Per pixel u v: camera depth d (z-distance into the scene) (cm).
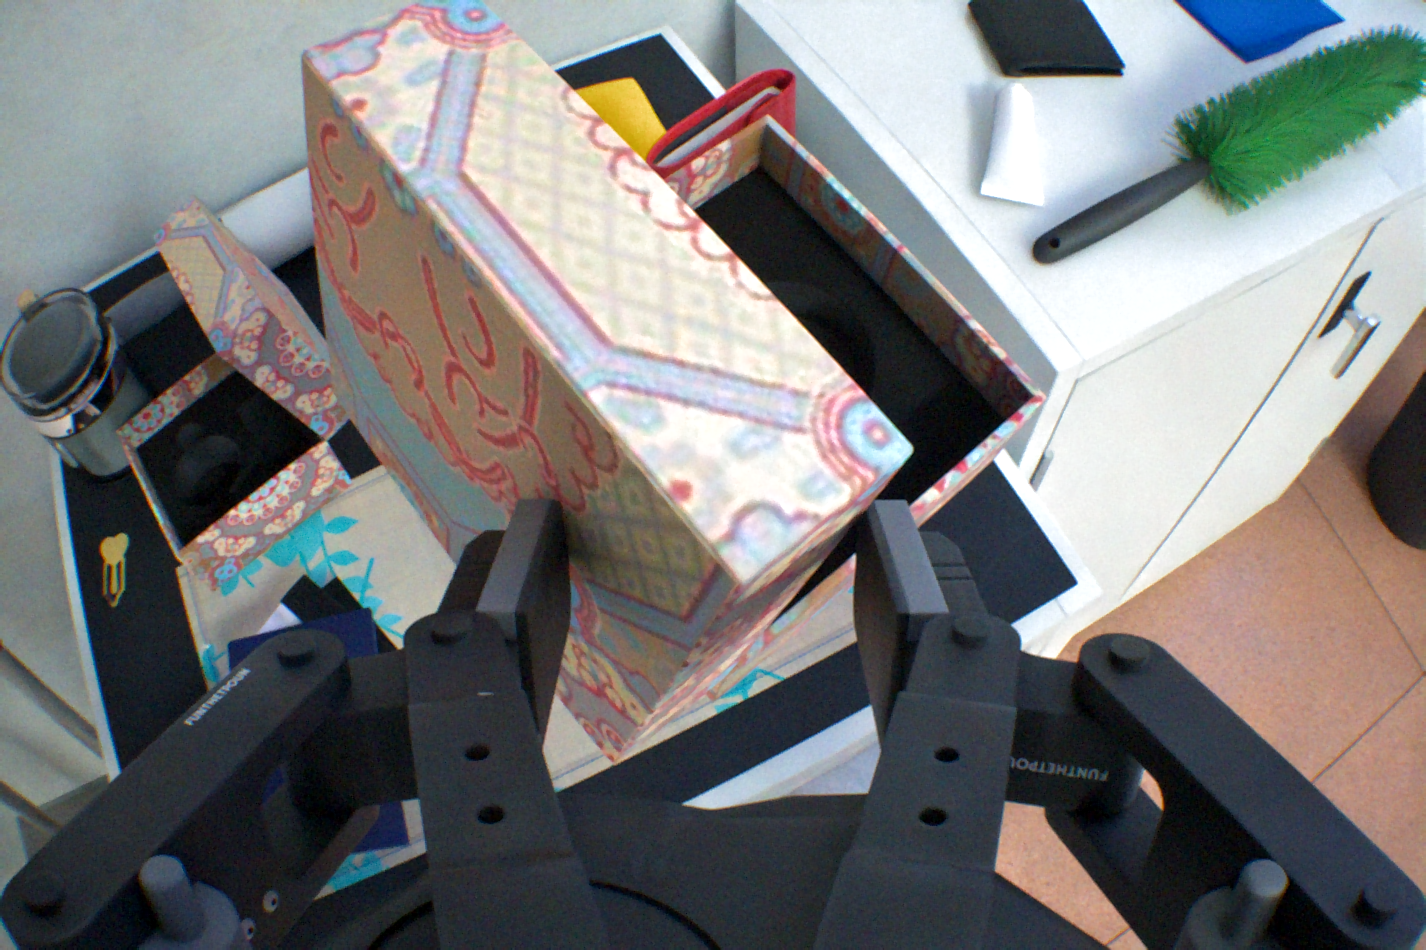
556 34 76.4
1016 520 57.4
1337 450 162.2
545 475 15.7
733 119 52.0
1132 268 66.1
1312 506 157.1
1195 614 148.9
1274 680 143.1
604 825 9.3
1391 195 70.8
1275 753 9.7
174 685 53.1
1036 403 26.3
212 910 8.5
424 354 17.2
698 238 14.8
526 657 13.1
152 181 66.7
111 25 54.4
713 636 14.9
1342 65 65.7
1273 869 8.1
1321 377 104.6
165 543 57.4
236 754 9.7
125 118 60.9
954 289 69.8
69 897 7.4
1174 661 11.5
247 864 9.6
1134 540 115.0
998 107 70.6
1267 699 141.7
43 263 65.6
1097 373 65.4
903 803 8.7
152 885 7.8
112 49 55.9
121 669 53.5
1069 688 12.0
